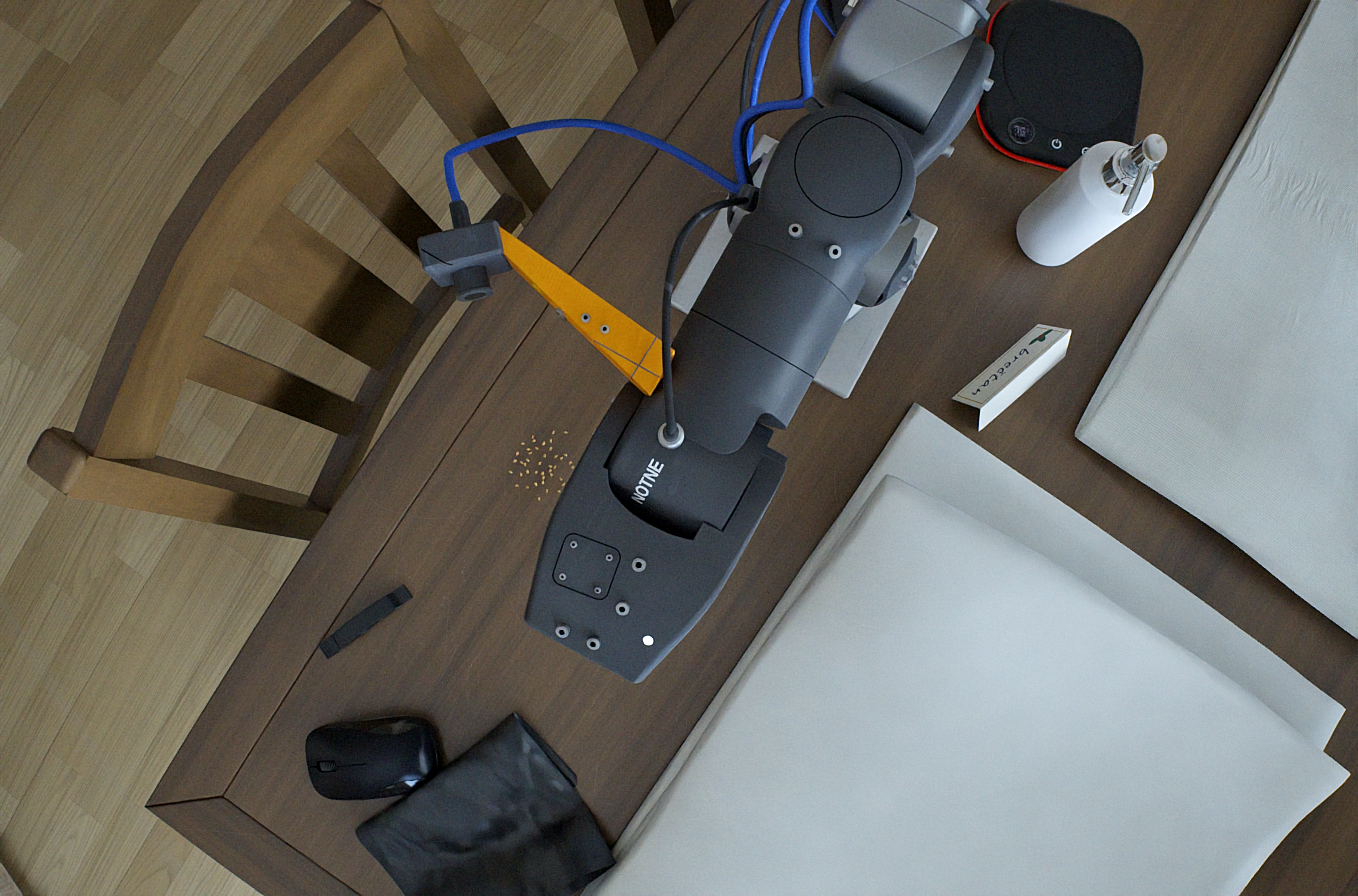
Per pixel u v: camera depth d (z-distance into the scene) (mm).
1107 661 759
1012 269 826
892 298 812
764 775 783
